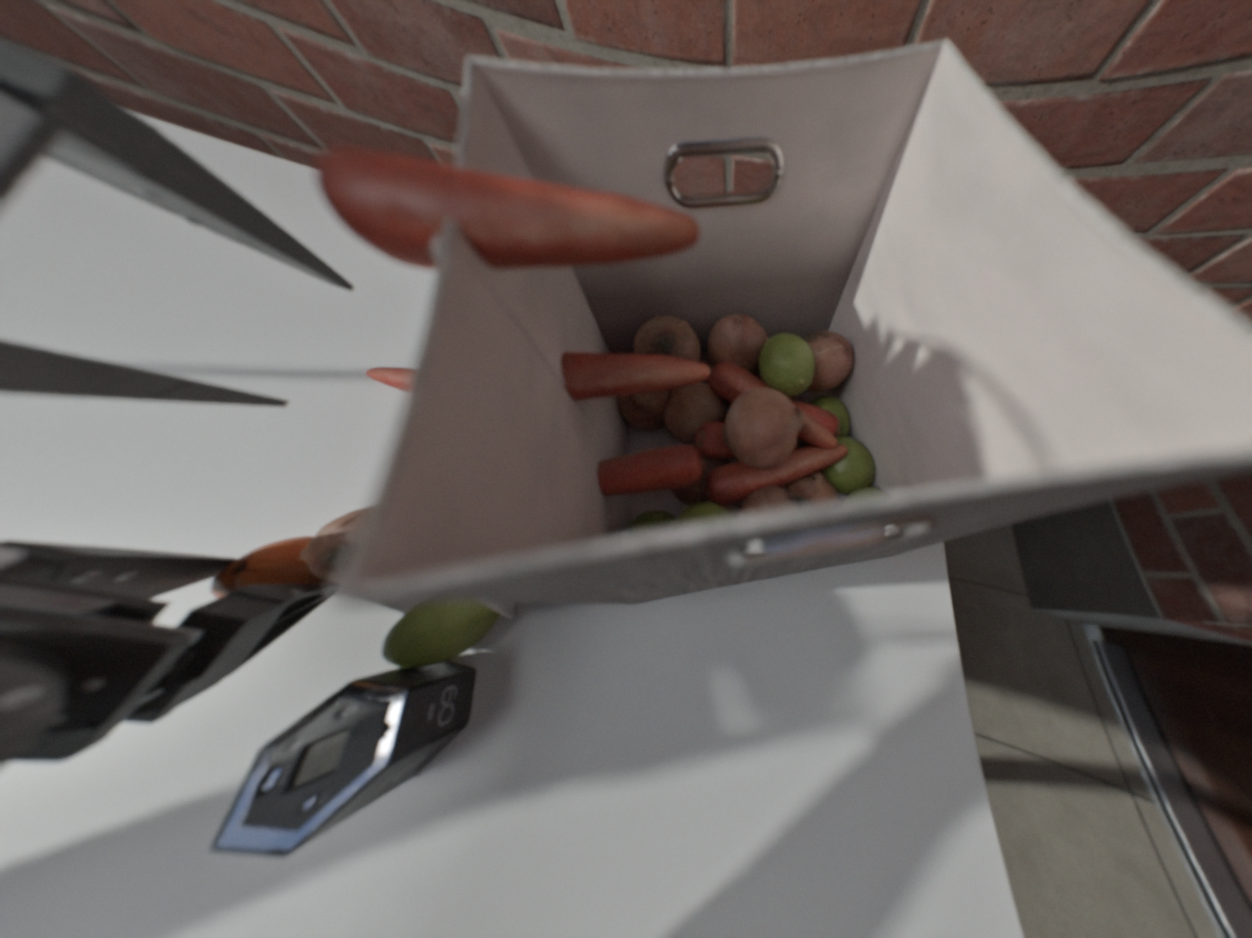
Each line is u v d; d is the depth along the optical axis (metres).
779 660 0.334
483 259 0.168
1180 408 0.148
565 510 0.215
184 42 0.733
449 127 0.701
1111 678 1.045
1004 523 0.217
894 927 0.274
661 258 0.317
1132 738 0.996
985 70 0.508
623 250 0.176
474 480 0.136
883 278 0.314
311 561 0.306
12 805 0.309
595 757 0.302
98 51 0.799
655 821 0.288
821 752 0.307
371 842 0.288
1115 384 0.164
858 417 0.394
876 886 0.280
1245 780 0.892
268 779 0.253
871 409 0.364
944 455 0.267
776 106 0.241
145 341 0.473
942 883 0.283
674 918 0.271
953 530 0.212
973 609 1.103
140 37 0.755
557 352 0.241
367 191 0.150
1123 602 0.900
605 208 0.166
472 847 0.284
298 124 0.787
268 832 0.242
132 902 0.287
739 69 0.226
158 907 0.285
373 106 0.712
